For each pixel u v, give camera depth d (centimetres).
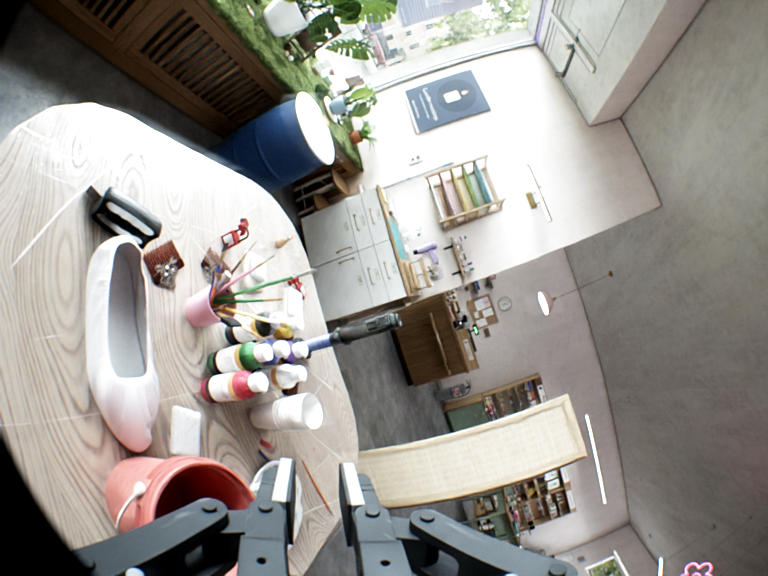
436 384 562.2
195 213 53.2
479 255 260.7
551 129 273.4
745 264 148.5
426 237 268.8
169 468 16.2
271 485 7.6
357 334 73.1
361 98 218.5
